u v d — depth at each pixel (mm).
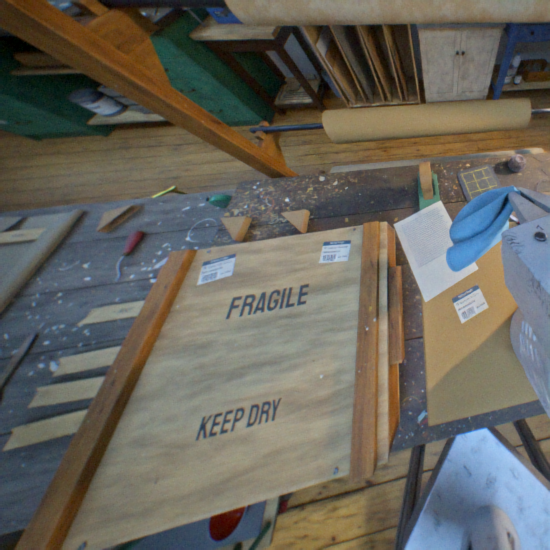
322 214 647
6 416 453
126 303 556
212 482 302
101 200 1528
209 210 718
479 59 1874
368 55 1663
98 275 600
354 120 670
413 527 396
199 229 682
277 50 1528
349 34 1733
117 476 301
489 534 369
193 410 338
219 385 355
